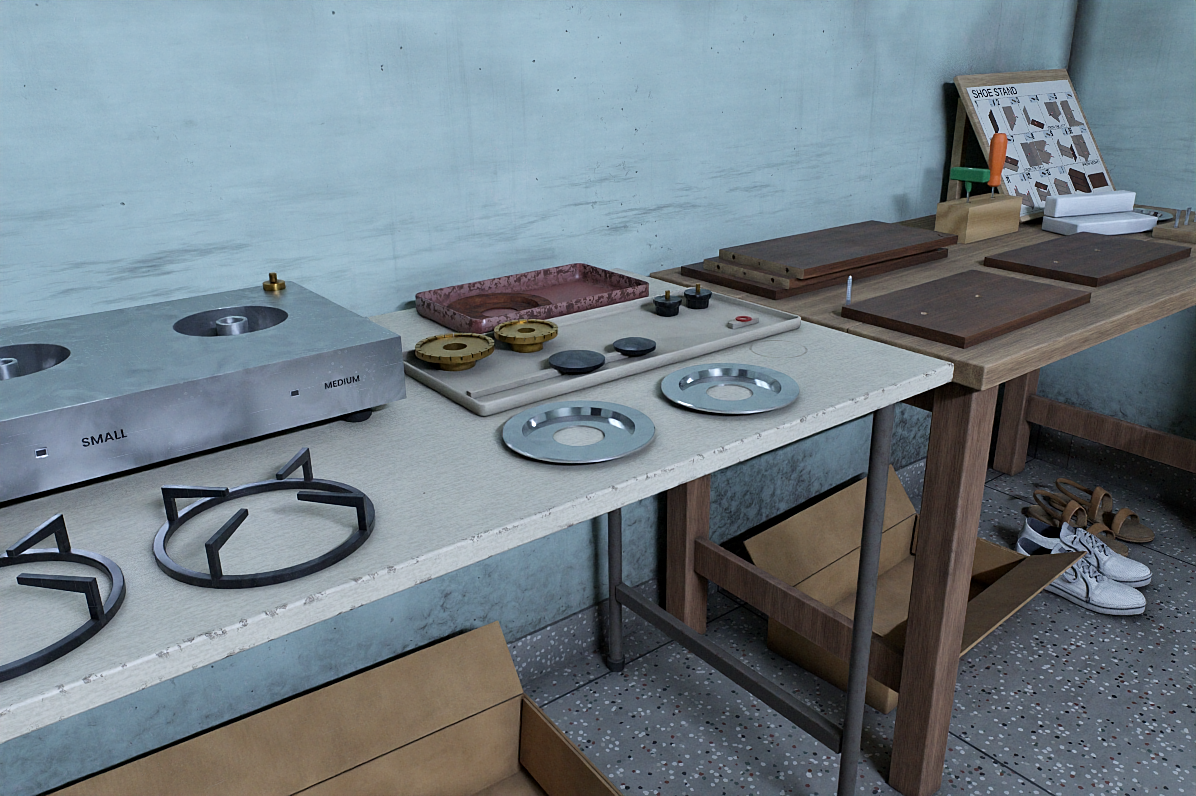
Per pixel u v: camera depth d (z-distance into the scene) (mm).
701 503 1797
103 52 1090
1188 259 1708
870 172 2003
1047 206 1941
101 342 955
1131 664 1809
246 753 1314
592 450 893
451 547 751
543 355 1175
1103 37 2284
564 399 1045
